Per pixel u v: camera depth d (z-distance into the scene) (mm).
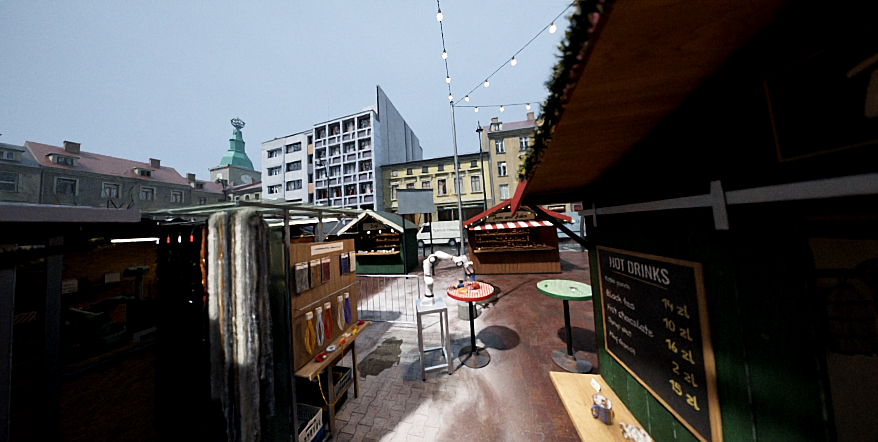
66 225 585
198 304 1335
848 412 900
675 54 500
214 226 1311
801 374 397
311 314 1500
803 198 375
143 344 1505
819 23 365
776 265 426
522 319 3592
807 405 391
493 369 2394
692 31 451
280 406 1374
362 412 1913
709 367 563
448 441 1599
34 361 1691
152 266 2770
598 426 867
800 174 406
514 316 3733
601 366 1127
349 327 2152
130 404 1417
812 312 381
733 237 500
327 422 1823
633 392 885
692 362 611
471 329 2665
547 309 3910
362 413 1903
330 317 1695
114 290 2440
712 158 563
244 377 1173
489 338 3072
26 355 1801
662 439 743
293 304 1428
